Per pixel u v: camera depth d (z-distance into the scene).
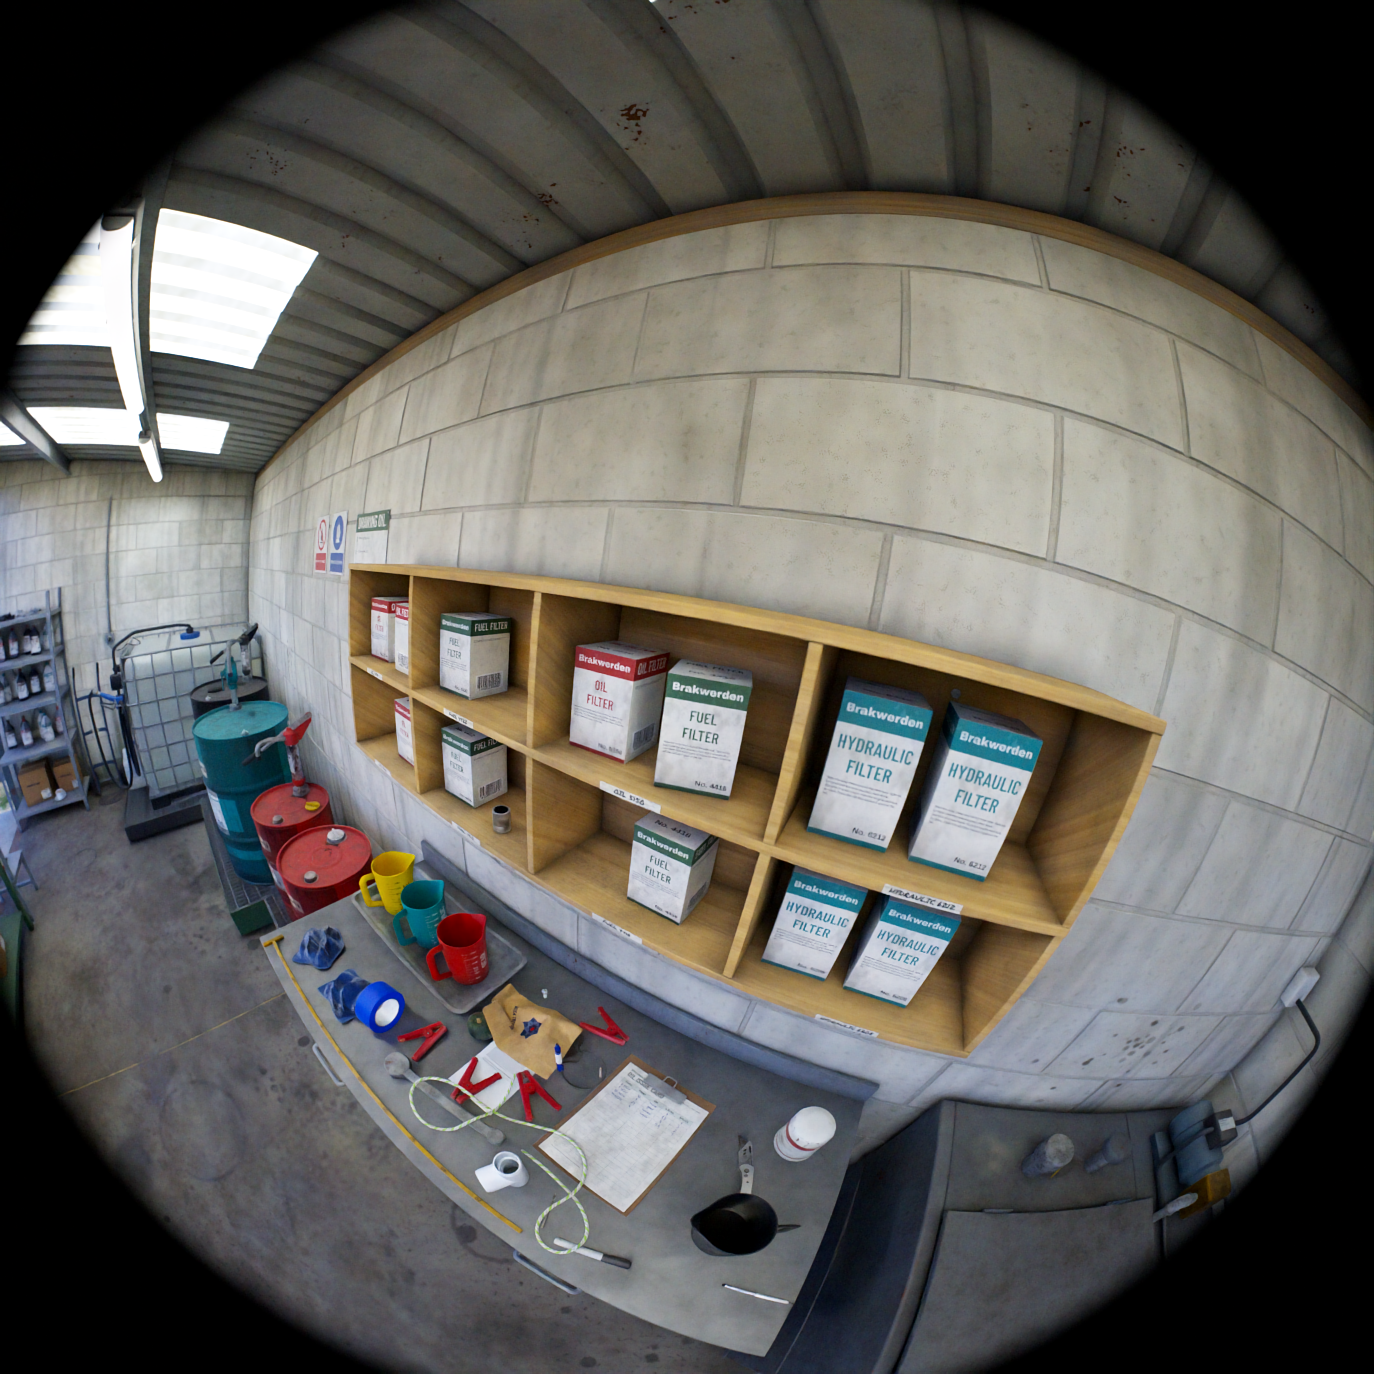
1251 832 0.248
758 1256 0.293
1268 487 0.170
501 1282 0.346
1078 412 0.334
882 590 0.521
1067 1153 0.257
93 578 1.123
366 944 0.836
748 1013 0.745
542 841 0.643
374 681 0.949
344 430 1.196
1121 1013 0.369
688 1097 0.651
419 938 0.880
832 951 0.480
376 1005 0.605
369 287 0.643
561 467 0.719
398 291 0.715
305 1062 0.856
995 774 0.362
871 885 0.387
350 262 0.511
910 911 0.425
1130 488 0.322
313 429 1.413
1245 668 0.256
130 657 1.235
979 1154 0.379
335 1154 0.565
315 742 1.780
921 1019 0.416
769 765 0.623
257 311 0.544
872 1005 0.448
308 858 1.100
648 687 0.590
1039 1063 0.451
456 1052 0.643
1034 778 0.446
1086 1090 0.385
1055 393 0.343
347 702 1.392
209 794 1.258
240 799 1.322
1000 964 0.384
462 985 0.822
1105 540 0.359
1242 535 0.226
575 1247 0.284
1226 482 0.225
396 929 0.820
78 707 1.062
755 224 0.455
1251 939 0.215
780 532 0.566
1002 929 0.424
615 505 0.683
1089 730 0.362
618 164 0.389
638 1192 0.423
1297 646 0.182
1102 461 0.335
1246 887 0.243
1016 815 0.463
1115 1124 0.287
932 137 0.191
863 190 0.372
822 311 0.461
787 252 0.451
